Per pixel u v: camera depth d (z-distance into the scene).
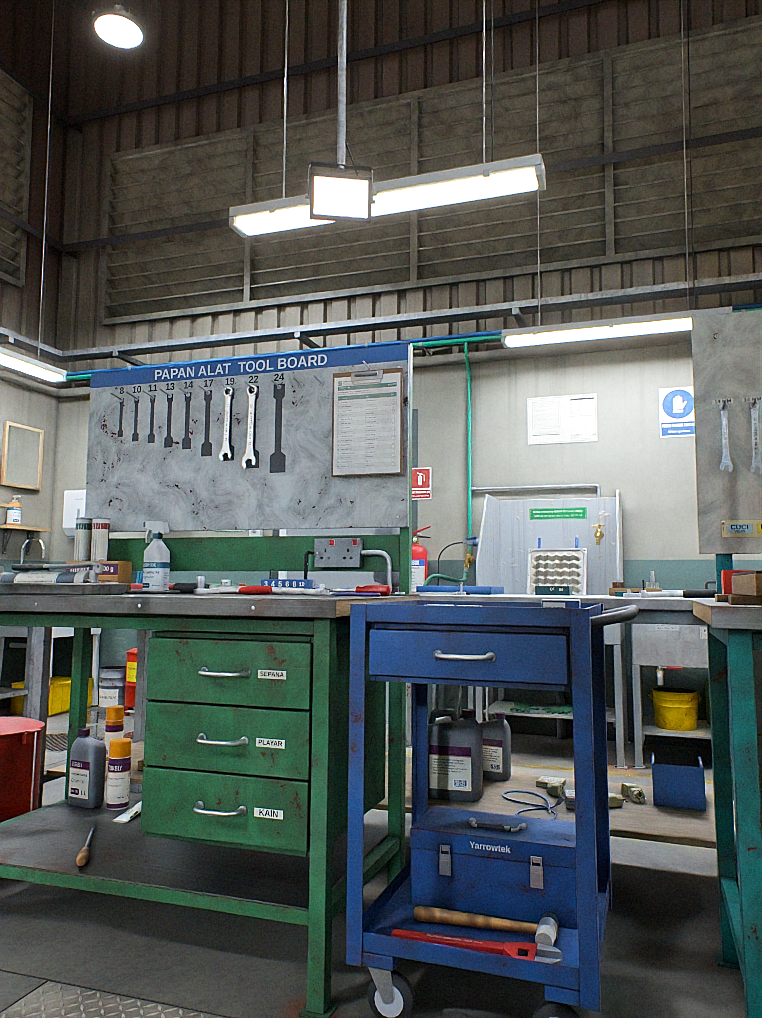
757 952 1.374
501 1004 1.685
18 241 6.120
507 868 1.760
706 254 4.867
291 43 6.034
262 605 1.724
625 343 4.724
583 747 1.491
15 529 5.564
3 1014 1.644
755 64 4.884
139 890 1.802
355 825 1.623
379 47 5.630
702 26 5.021
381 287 5.540
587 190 5.203
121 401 2.638
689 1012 1.669
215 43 6.271
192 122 6.270
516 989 1.747
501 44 5.461
